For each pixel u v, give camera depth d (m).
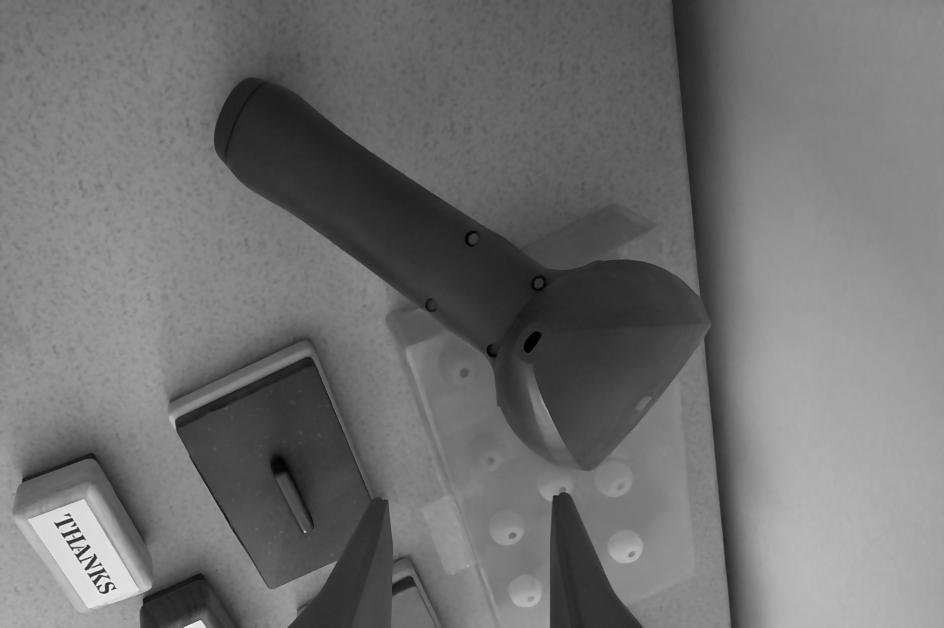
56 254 0.259
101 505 0.290
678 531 0.399
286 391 0.285
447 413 0.327
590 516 0.380
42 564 0.333
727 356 0.353
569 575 0.120
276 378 0.283
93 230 0.256
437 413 0.326
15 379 0.282
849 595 0.348
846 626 0.363
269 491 0.310
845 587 0.348
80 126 0.238
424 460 0.340
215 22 0.228
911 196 0.217
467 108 0.256
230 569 0.356
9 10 0.217
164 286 0.272
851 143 0.229
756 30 0.244
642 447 0.360
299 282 0.281
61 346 0.278
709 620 0.449
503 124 0.262
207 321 0.283
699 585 0.428
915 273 0.228
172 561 0.346
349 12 0.233
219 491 0.305
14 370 0.280
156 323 0.279
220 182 0.255
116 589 0.314
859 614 0.347
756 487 0.385
